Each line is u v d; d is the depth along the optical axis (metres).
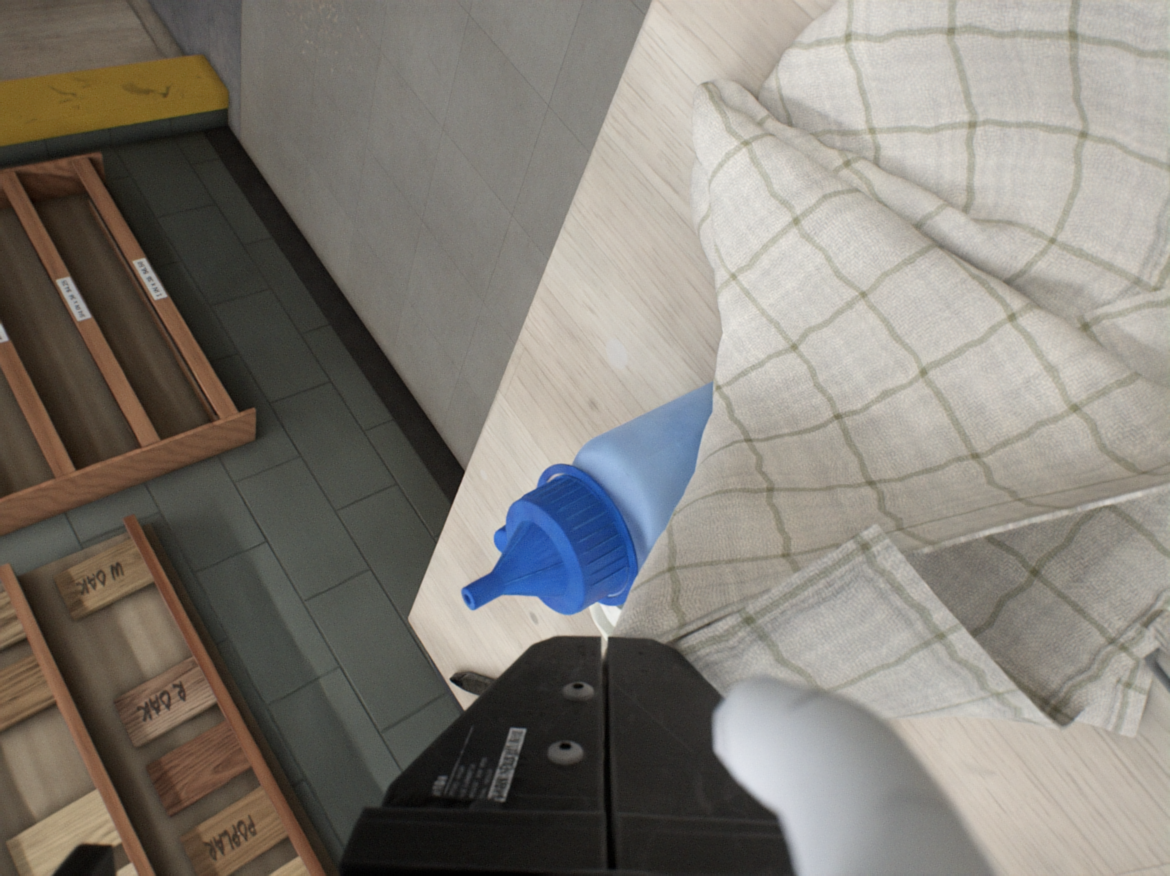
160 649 2.160
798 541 0.224
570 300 0.413
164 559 2.282
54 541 2.233
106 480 2.281
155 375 2.562
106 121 2.908
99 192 2.686
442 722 2.291
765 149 0.260
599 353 0.410
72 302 2.450
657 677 0.178
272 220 3.035
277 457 2.557
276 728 2.158
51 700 1.981
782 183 0.258
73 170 2.752
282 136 2.881
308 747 2.157
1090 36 0.195
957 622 0.186
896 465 0.247
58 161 2.700
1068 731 0.287
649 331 0.377
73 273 2.662
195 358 2.476
